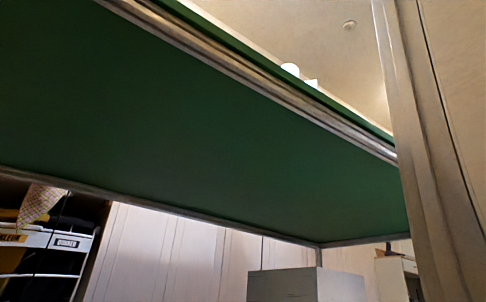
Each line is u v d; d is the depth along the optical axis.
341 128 0.736
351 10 2.564
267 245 2.289
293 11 2.607
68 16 0.544
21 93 0.761
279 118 0.774
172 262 1.815
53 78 0.698
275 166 1.032
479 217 0.494
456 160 0.598
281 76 0.637
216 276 1.957
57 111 0.820
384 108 3.703
